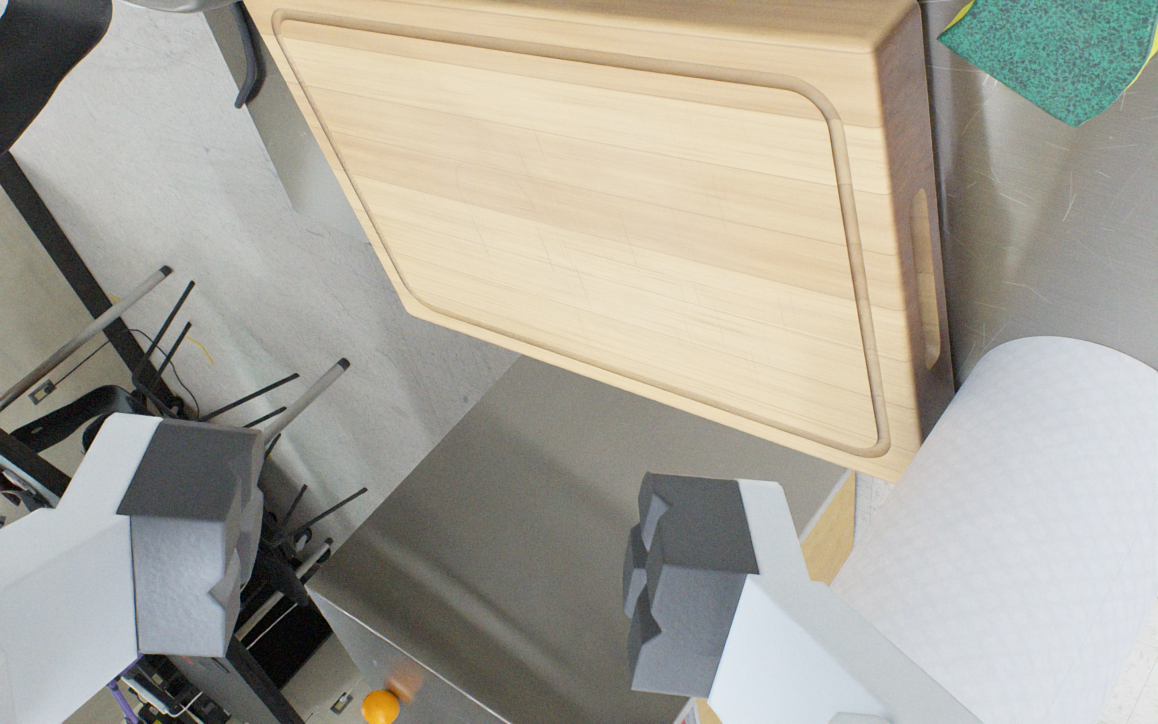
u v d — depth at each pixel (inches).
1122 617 19.34
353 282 133.14
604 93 22.53
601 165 24.19
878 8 18.65
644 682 4.64
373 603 82.09
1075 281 20.93
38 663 3.91
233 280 157.16
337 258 131.17
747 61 19.68
